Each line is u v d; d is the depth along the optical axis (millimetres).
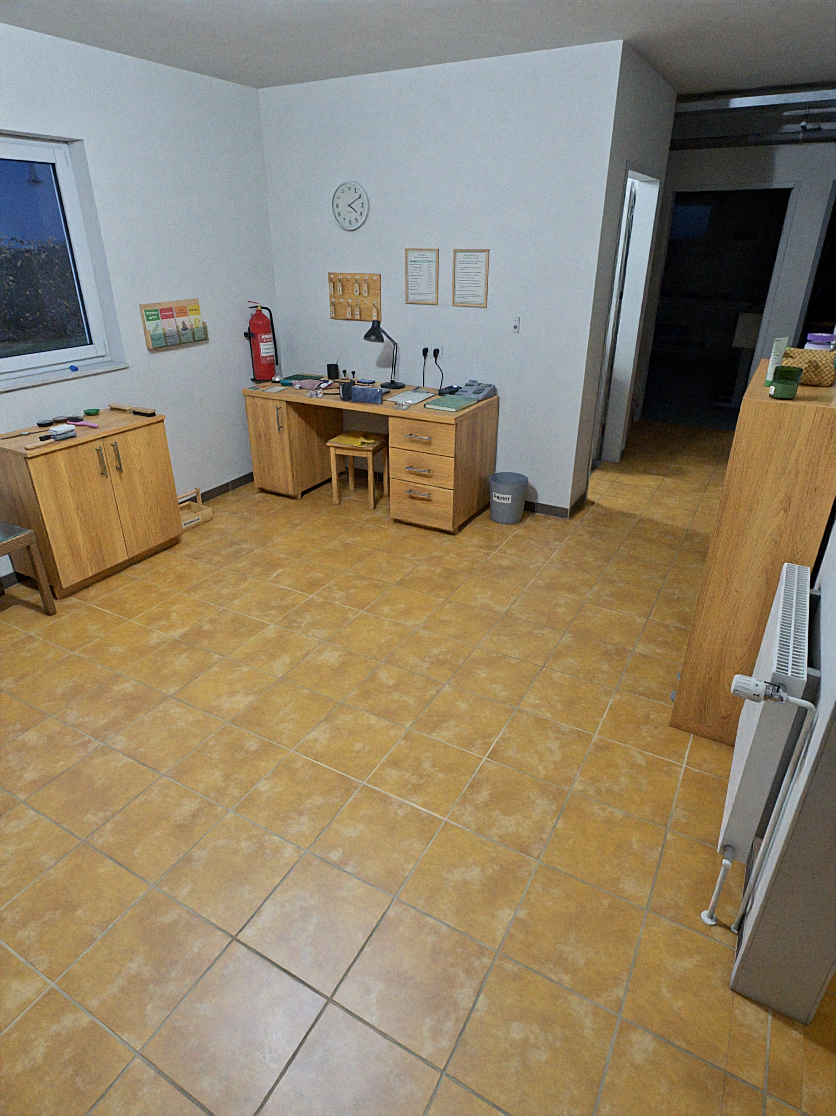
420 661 2853
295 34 3053
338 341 4625
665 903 1818
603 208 3471
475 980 1631
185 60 3499
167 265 3884
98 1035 1522
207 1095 1415
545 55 3331
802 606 1721
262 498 4630
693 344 9191
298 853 1968
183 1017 1556
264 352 4556
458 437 3761
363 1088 1426
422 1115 1382
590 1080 1438
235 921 1774
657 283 5893
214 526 4184
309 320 4678
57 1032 1528
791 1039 1510
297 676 2758
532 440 4186
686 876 1894
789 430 1887
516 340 3983
